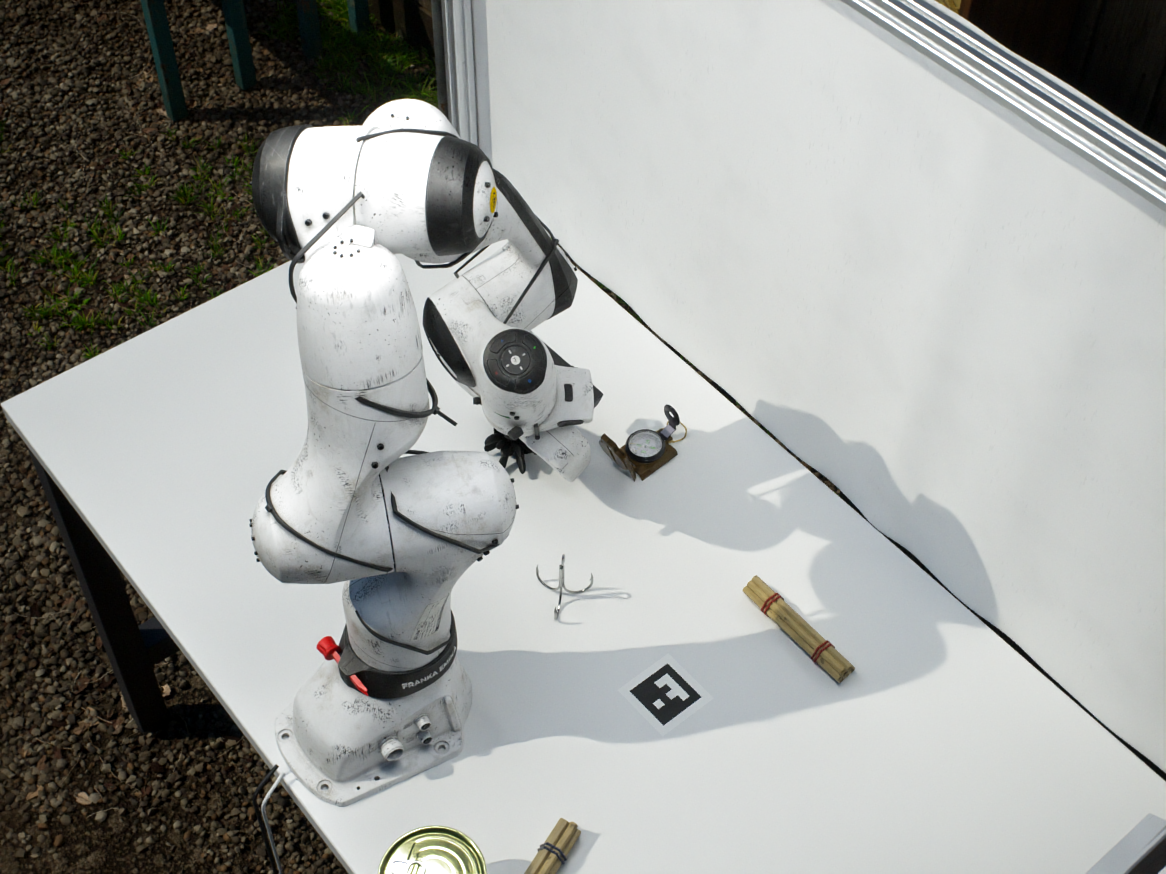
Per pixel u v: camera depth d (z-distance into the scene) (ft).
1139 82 7.493
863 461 6.398
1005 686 6.039
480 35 7.225
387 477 5.016
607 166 6.895
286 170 4.581
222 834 8.408
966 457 5.843
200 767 8.651
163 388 6.962
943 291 5.485
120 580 7.817
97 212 11.614
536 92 7.059
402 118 4.867
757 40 5.663
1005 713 5.962
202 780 8.609
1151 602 5.401
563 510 6.557
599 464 6.720
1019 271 5.155
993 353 5.449
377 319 4.509
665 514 6.552
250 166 11.943
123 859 8.323
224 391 6.957
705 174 6.316
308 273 4.511
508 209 5.373
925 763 5.819
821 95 5.524
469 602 6.251
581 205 7.222
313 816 5.642
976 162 5.061
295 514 4.908
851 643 6.154
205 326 7.213
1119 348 4.965
